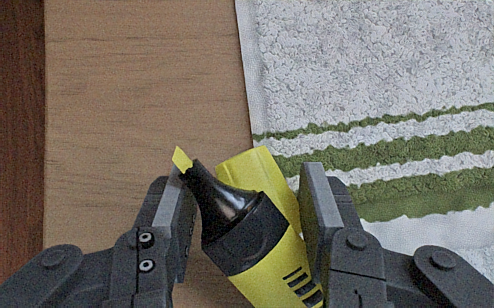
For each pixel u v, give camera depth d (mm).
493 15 150
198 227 147
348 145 147
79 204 146
